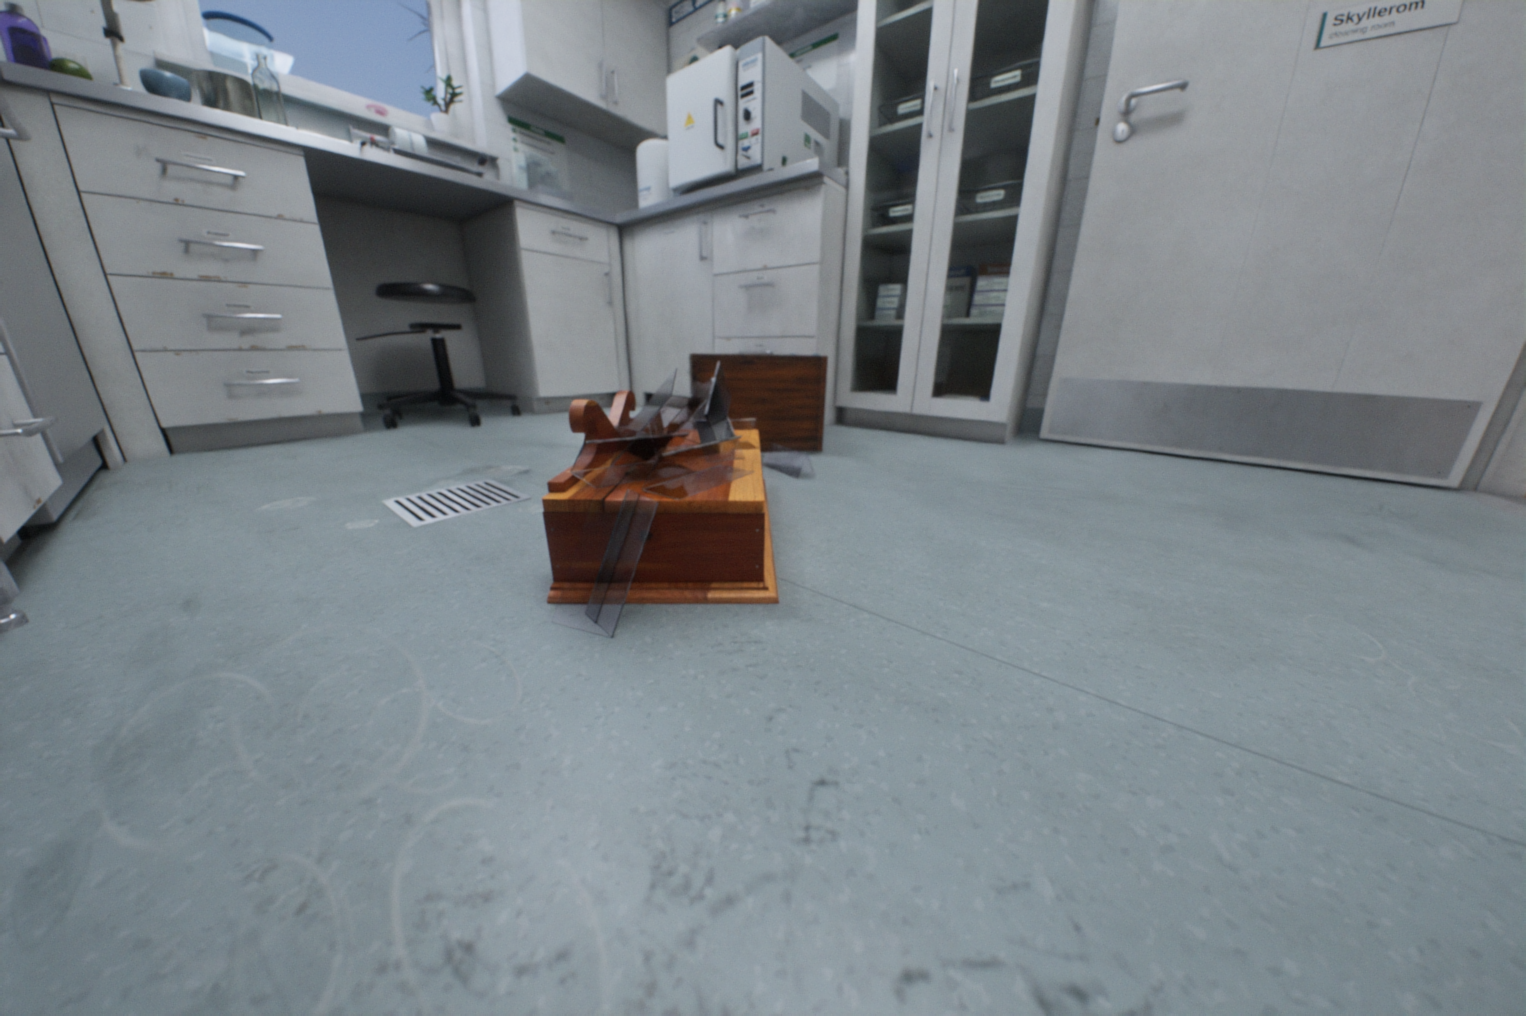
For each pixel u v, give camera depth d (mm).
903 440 1510
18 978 169
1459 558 635
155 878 217
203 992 177
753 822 269
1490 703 348
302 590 510
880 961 203
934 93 1299
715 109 1493
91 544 602
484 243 1880
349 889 223
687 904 225
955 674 401
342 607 480
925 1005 187
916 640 449
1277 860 241
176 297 1069
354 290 1730
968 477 1062
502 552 625
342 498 831
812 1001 189
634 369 2231
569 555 507
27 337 630
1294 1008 178
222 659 389
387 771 292
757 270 1663
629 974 197
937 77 1283
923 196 1389
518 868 239
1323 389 1105
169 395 1093
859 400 1696
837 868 244
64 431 670
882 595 534
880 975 198
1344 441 1102
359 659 399
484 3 1872
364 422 1691
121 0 1159
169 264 1049
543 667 400
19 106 826
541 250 1779
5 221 667
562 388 1973
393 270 1816
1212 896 225
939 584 561
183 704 335
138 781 270
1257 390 1184
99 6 1132
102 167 934
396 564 581
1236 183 1113
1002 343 1357
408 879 230
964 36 1217
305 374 1301
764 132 1507
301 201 1216
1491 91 830
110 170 944
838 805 280
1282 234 1085
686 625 468
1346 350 1064
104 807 251
